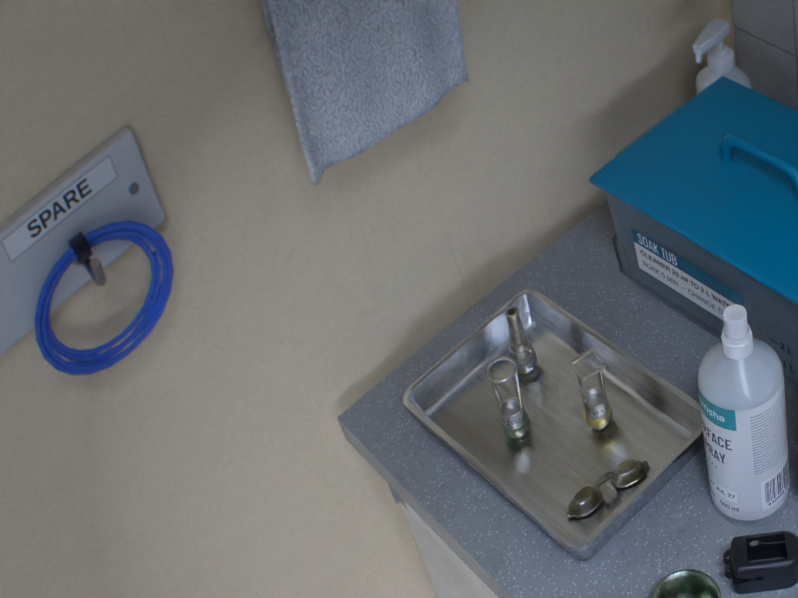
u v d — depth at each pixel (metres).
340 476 1.296
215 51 0.945
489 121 1.224
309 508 1.281
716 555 1.063
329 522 1.314
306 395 1.207
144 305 0.965
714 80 1.308
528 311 1.251
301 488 1.259
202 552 1.188
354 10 0.950
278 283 1.116
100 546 1.080
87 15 0.834
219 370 1.107
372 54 0.986
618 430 1.160
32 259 0.880
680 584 1.019
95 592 1.097
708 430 1.013
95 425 1.019
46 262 0.892
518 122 1.255
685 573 1.012
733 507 1.062
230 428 1.148
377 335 1.245
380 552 1.399
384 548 1.401
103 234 0.903
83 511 1.047
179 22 0.904
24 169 0.852
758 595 1.033
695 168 1.194
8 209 0.856
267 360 1.148
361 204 1.150
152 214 0.955
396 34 0.990
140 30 0.879
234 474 1.178
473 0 1.131
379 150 1.135
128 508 1.089
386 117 1.026
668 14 1.342
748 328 0.964
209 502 1.168
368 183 1.144
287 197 1.078
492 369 1.227
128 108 0.905
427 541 1.335
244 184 1.034
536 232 1.353
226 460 1.162
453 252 1.273
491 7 1.152
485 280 1.329
